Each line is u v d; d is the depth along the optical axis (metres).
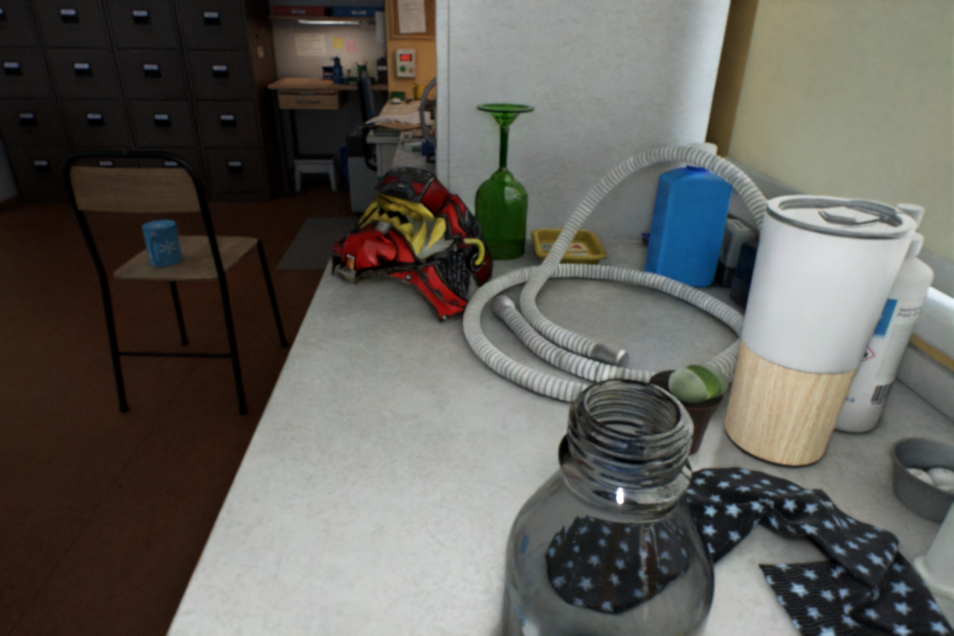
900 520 0.408
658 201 0.730
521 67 0.866
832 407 0.430
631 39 0.858
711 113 0.978
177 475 1.686
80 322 2.510
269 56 4.193
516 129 0.904
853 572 0.336
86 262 3.115
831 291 0.385
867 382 0.471
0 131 3.887
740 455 0.467
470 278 0.716
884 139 0.578
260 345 2.360
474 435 0.484
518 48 0.854
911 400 0.540
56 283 2.867
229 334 1.854
